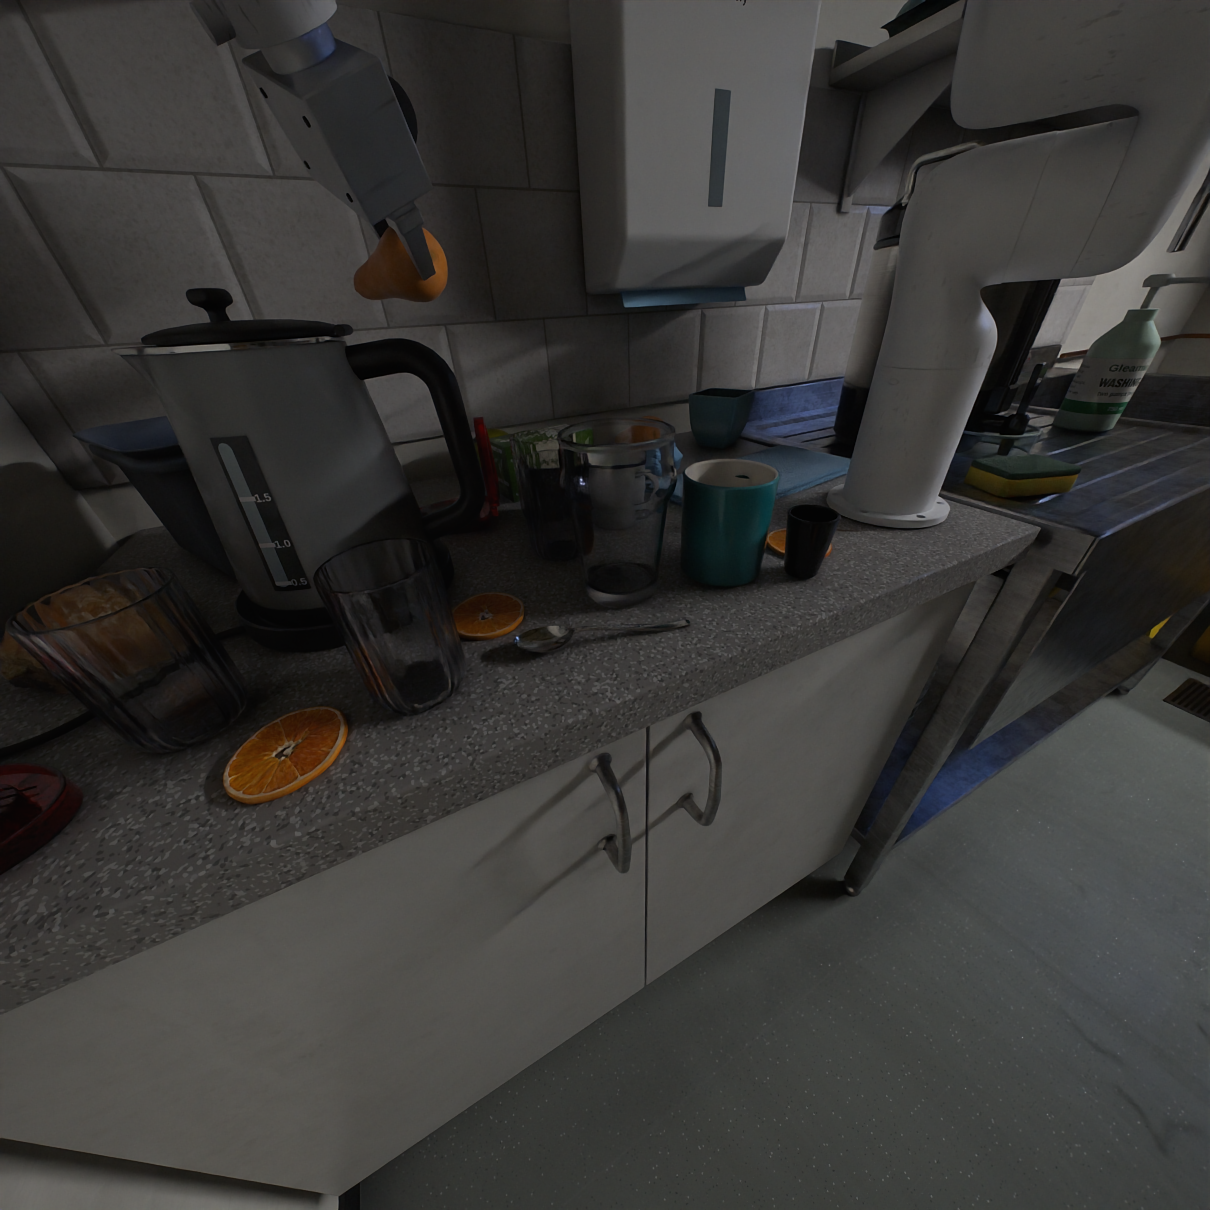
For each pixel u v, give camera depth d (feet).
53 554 1.562
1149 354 2.259
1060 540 1.523
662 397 2.693
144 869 0.685
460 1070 1.787
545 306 2.173
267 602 1.098
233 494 0.959
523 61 1.728
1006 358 2.022
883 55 2.017
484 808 1.055
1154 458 2.072
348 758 0.842
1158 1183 2.070
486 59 1.681
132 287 1.565
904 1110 2.293
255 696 0.997
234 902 0.731
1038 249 1.112
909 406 1.395
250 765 0.824
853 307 3.005
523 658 1.062
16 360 1.528
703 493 1.144
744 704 1.375
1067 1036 2.489
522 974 1.607
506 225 1.951
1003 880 3.159
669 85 1.629
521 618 1.187
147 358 0.873
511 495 1.947
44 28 1.264
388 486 1.138
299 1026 1.147
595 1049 2.538
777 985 2.736
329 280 1.783
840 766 2.069
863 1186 2.103
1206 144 0.899
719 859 1.946
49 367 1.568
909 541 1.465
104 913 0.638
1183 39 0.807
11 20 1.237
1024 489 1.745
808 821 2.262
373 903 1.042
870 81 2.234
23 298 1.473
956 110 1.052
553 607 1.240
